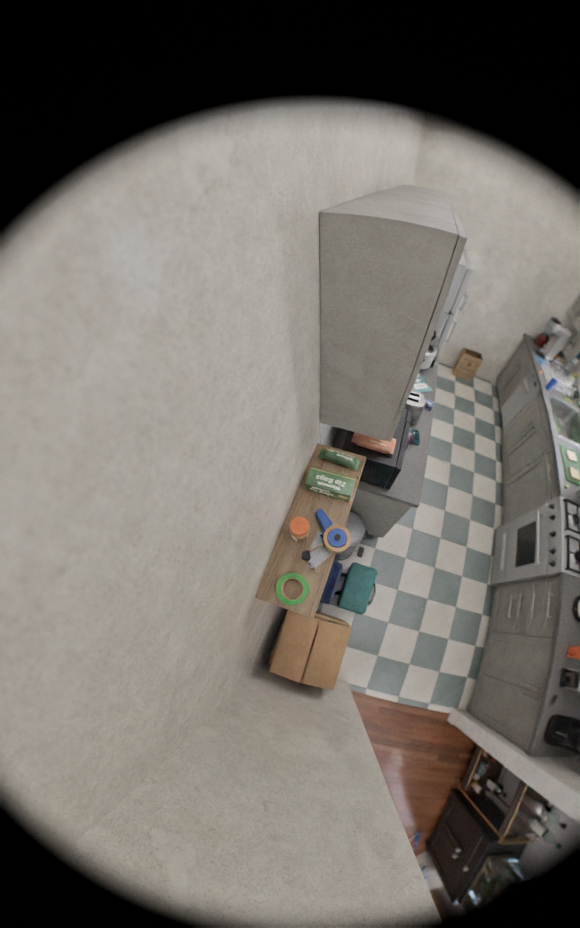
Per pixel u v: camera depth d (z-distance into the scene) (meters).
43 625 0.160
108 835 0.200
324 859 0.299
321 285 0.501
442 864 0.953
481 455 2.589
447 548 2.241
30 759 0.128
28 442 0.122
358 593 1.870
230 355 0.325
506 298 1.937
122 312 0.150
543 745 0.887
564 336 1.648
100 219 0.088
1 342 0.079
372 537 2.254
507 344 2.426
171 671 0.428
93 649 0.226
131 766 0.317
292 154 0.187
